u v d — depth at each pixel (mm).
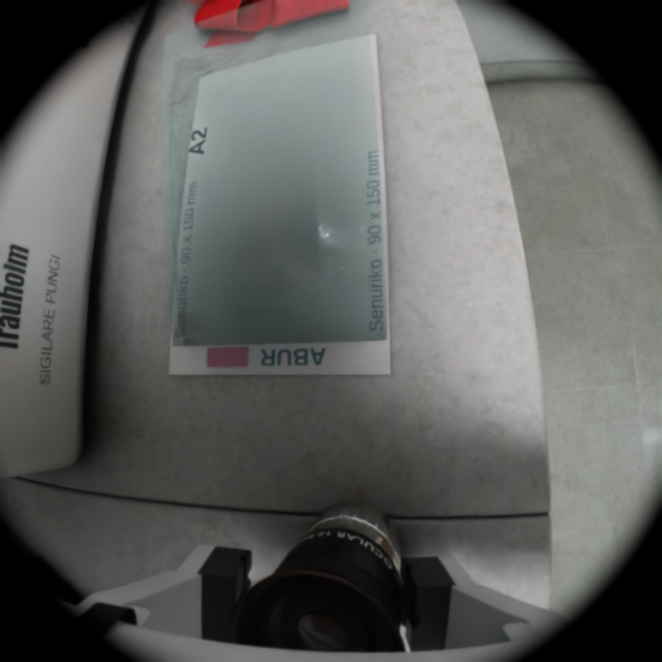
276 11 136
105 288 150
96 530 134
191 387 131
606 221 890
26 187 107
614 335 849
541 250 929
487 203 112
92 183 139
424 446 107
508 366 104
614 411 824
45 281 116
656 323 820
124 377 140
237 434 123
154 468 130
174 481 127
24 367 106
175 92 158
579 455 833
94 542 133
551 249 922
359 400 114
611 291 865
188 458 127
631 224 869
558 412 863
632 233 865
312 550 75
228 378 127
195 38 162
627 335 839
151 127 158
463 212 114
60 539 139
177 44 165
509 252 108
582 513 808
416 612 68
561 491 831
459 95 120
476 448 103
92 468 138
